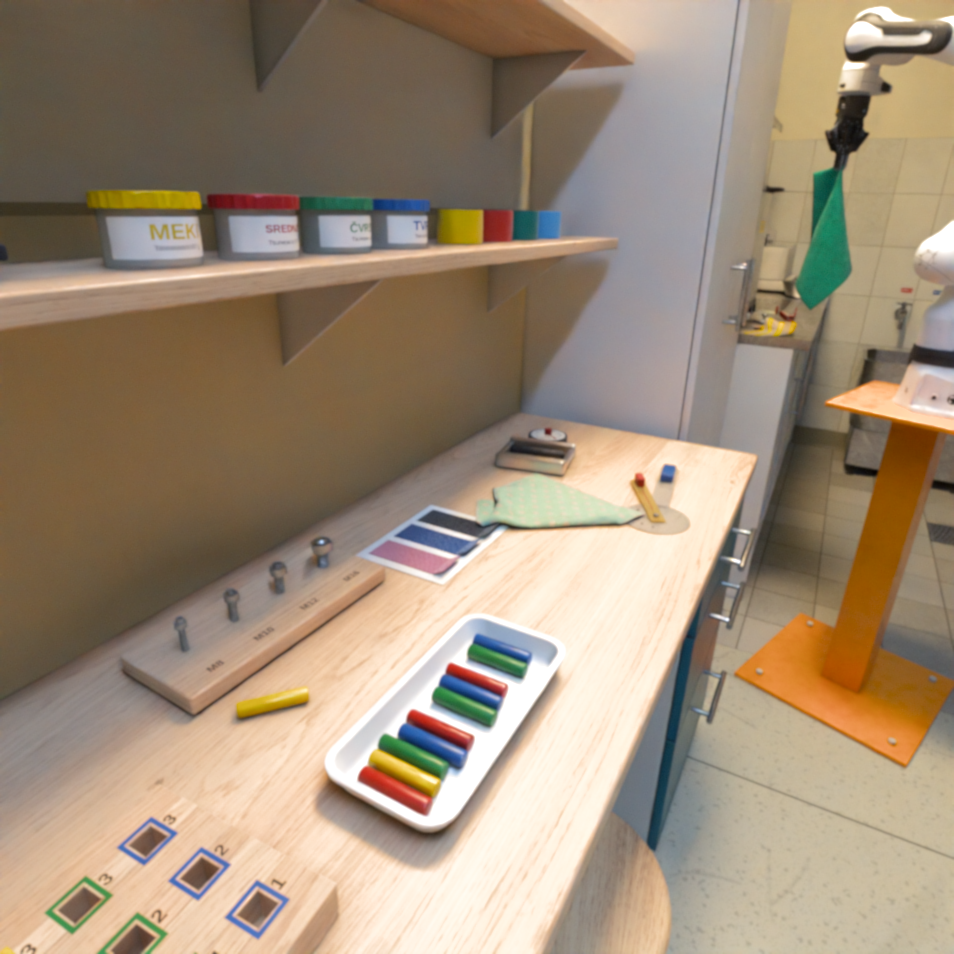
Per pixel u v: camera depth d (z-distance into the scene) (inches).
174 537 31.11
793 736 63.46
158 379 28.65
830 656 69.81
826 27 119.29
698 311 52.89
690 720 51.60
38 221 23.06
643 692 26.40
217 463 32.51
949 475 119.01
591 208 54.37
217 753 23.02
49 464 25.18
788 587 89.13
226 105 28.80
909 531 61.21
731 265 59.59
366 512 41.57
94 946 15.55
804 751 61.67
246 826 20.30
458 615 31.22
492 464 49.78
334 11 33.13
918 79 115.22
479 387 55.75
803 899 48.07
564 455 49.75
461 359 52.05
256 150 30.73
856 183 124.87
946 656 75.39
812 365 139.44
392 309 42.69
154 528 30.01
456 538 38.29
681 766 53.53
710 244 50.78
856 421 123.66
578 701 25.86
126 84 24.77
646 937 28.84
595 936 28.93
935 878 49.63
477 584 33.84
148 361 28.04
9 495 24.09
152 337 27.97
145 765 22.43
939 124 115.84
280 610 29.59
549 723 24.72
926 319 56.05
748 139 54.49
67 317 16.17
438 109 42.65
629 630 30.33
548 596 32.90
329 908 17.13
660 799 46.39
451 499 43.66
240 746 23.35
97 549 27.69
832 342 136.00
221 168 29.26
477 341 53.78
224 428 32.46
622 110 50.67
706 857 51.27
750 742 62.69
